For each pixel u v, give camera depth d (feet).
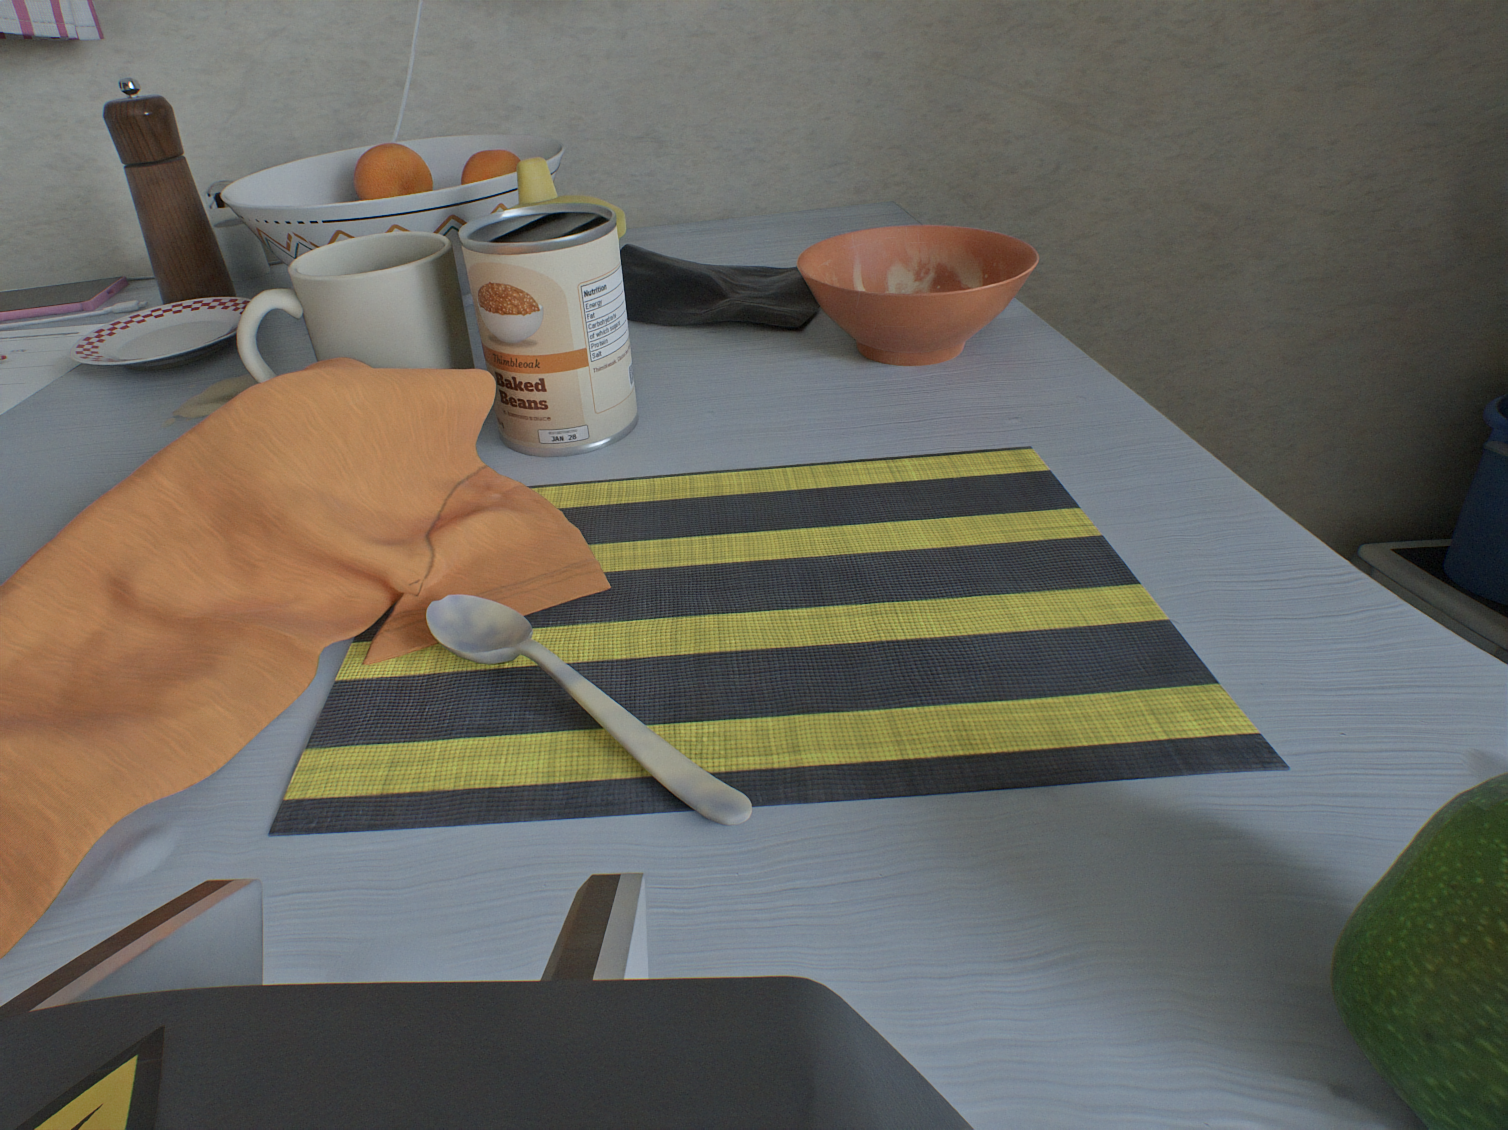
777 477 1.322
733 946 0.700
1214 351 3.464
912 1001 0.649
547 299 1.326
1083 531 1.135
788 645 0.996
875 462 1.335
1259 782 0.787
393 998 0.194
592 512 1.281
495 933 0.727
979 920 0.699
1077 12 2.877
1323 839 0.739
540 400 1.405
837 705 0.910
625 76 2.913
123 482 1.139
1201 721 0.847
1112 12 2.881
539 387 1.394
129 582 1.109
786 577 1.105
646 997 0.191
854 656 0.971
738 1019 0.181
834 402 1.537
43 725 0.875
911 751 0.850
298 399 1.156
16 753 0.825
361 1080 0.167
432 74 2.885
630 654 1.006
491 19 2.818
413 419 1.259
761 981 0.195
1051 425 1.396
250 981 0.388
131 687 0.983
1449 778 0.790
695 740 0.886
